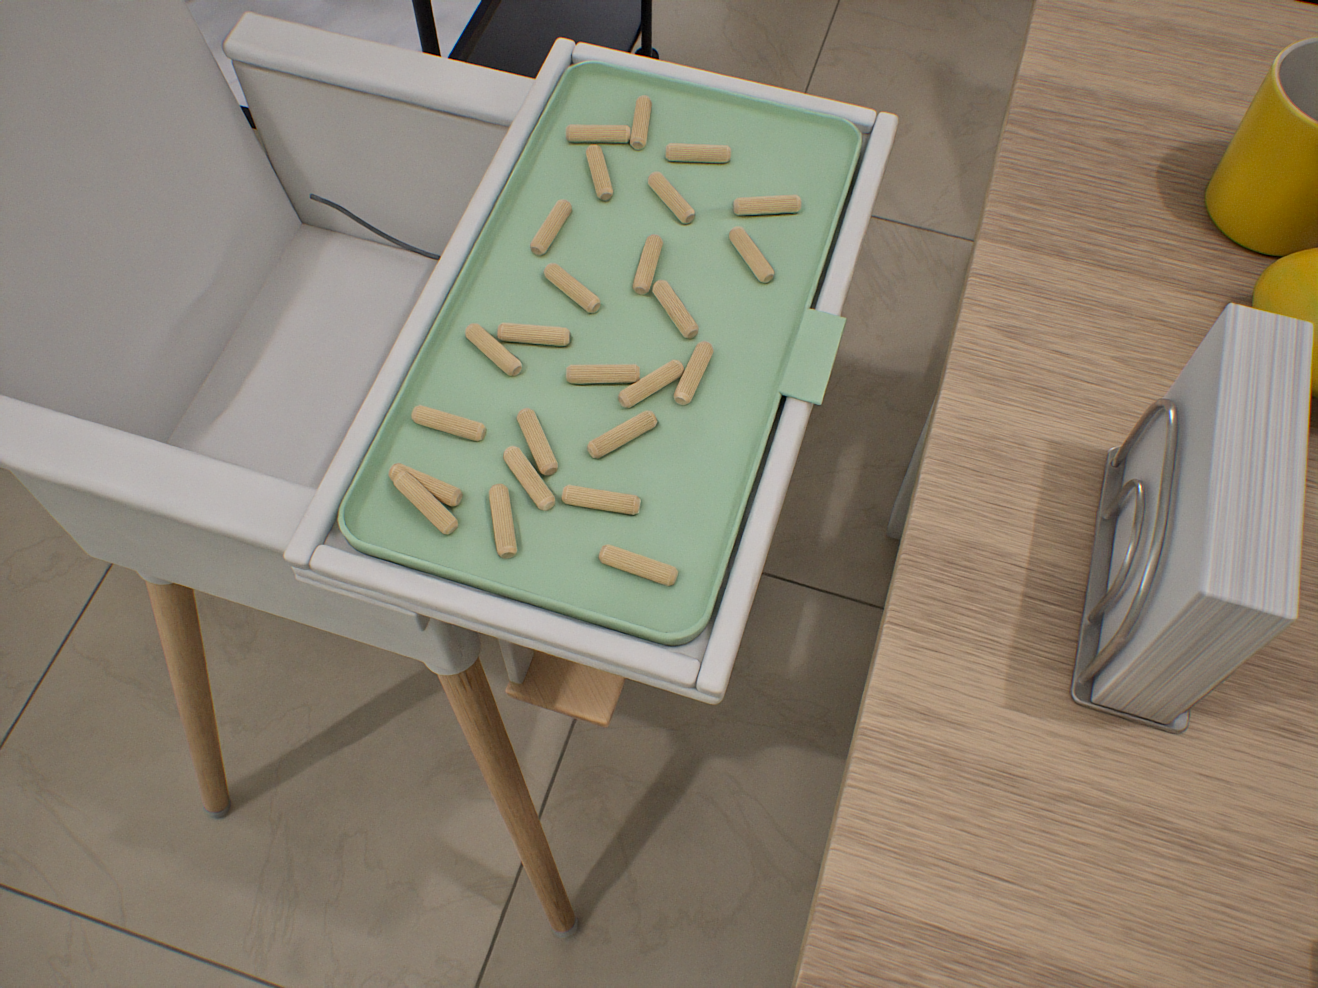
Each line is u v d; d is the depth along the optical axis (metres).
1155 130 0.738
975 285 0.676
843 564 1.413
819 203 0.704
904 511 1.366
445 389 0.636
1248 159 0.653
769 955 1.197
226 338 0.876
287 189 0.911
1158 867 0.517
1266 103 0.630
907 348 1.570
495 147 0.797
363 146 0.839
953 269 1.637
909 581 0.584
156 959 1.190
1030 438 0.626
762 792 1.278
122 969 1.185
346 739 1.303
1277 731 0.548
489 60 1.662
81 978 1.181
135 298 0.777
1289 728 0.549
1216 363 0.501
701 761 1.294
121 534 0.739
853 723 1.317
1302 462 0.470
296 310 0.894
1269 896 0.512
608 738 1.306
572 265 0.679
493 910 1.216
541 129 0.722
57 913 1.211
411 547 0.589
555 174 0.713
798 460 1.483
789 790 1.279
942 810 0.529
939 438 0.625
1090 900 0.510
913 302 1.608
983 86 1.815
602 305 0.665
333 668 1.343
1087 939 0.503
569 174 0.713
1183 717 0.547
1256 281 0.679
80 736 1.302
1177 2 0.797
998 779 0.536
